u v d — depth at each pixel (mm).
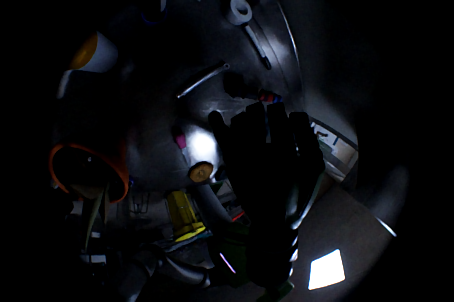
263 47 136
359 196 102
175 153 191
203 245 3496
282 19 53
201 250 3191
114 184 56
